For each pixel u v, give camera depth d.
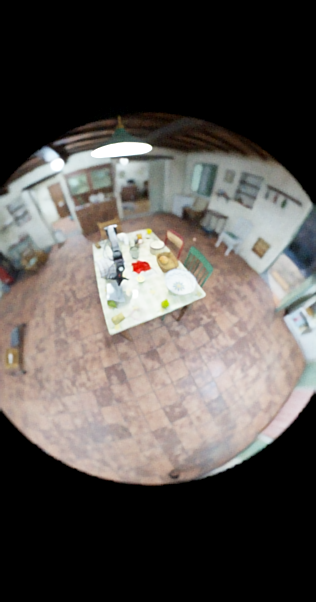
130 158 1.885
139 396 1.113
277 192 0.922
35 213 1.897
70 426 0.787
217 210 2.498
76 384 1.129
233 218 2.196
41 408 0.831
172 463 0.574
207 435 0.774
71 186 1.776
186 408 1.013
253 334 1.457
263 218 1.504
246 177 1.367
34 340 1.384
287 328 1.434
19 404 0.742
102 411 0.977
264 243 1.734
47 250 2.744
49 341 1.407
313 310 1.014
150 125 0.622
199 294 0.949
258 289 1.939
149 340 1.488
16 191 1.094
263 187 1.108
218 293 1.876
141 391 1.145
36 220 2.063
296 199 0.680
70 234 3.240
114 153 0.412
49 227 2.644
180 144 1.400
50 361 1.247
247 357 1.282
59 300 1.811
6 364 0.890
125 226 3.211
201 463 0.526
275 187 0.899
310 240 2.226
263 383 1.030
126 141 0.251
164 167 2.443
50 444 0.527
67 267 2.280
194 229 3.135
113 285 0.965
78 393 1.070
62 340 1.437
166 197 3.367
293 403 0.581
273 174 0.759
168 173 2.564
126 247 1.304
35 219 2.022
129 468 0.523
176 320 1.633
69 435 0.703
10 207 1.338
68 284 2.007
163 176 2.722
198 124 0.346
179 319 1.536
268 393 0.925
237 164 1.205
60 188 3.266
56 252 2.689
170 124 0.500
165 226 3.172
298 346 1.200
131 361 1.342
